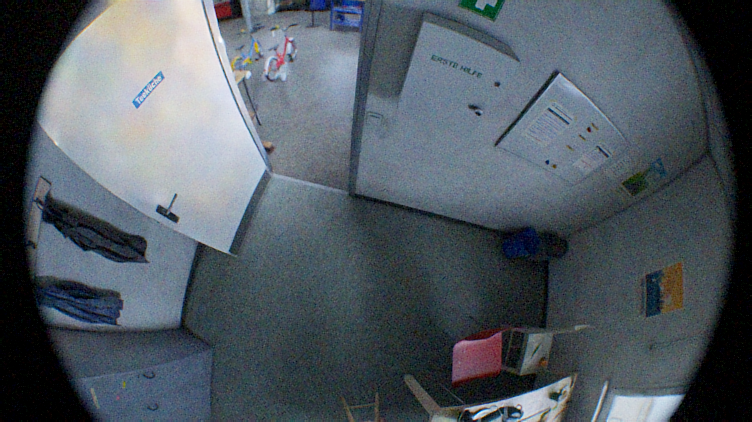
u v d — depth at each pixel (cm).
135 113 37.2
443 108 76.6
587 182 102.8
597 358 83.1
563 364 119.6
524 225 187.5
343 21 346.0
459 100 71.0
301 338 146.8
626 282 86.7
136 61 25.3
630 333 60.2
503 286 191.8
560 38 40.5
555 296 175.9
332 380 135.7
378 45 69.7
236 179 137.5
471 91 65.6
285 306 155.2
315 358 141.7
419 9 51.9
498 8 42.1
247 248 167.6
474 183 145.3
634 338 53.2
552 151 92.4
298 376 131.7
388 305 170.3
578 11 25.9
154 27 23.8
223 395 103.1
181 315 120.8
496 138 101.5
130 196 45.7
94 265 32.6
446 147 119.1
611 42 26.2
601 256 126.9
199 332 124.4
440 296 179.7
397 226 200.1
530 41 48.6
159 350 64.5
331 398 127.8
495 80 58.0
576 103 60.4
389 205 207.2
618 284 95.7
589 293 128.8
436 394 139.9
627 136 55.8
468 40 48.0
